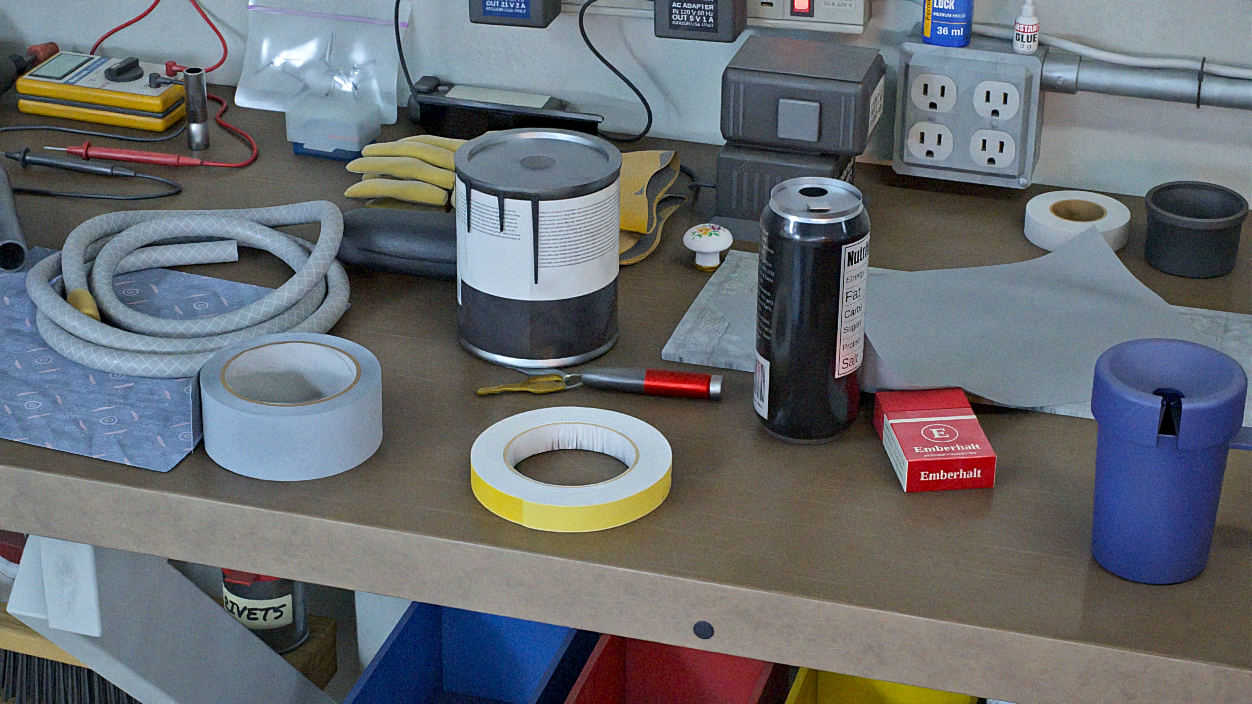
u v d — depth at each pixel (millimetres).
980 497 1553
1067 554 1496
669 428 1626
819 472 1578
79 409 1637
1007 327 1748
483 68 2075
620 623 1496
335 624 2304
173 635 1861
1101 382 1433
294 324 1727
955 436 1574
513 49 2060
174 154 1986
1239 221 1816
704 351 1712
